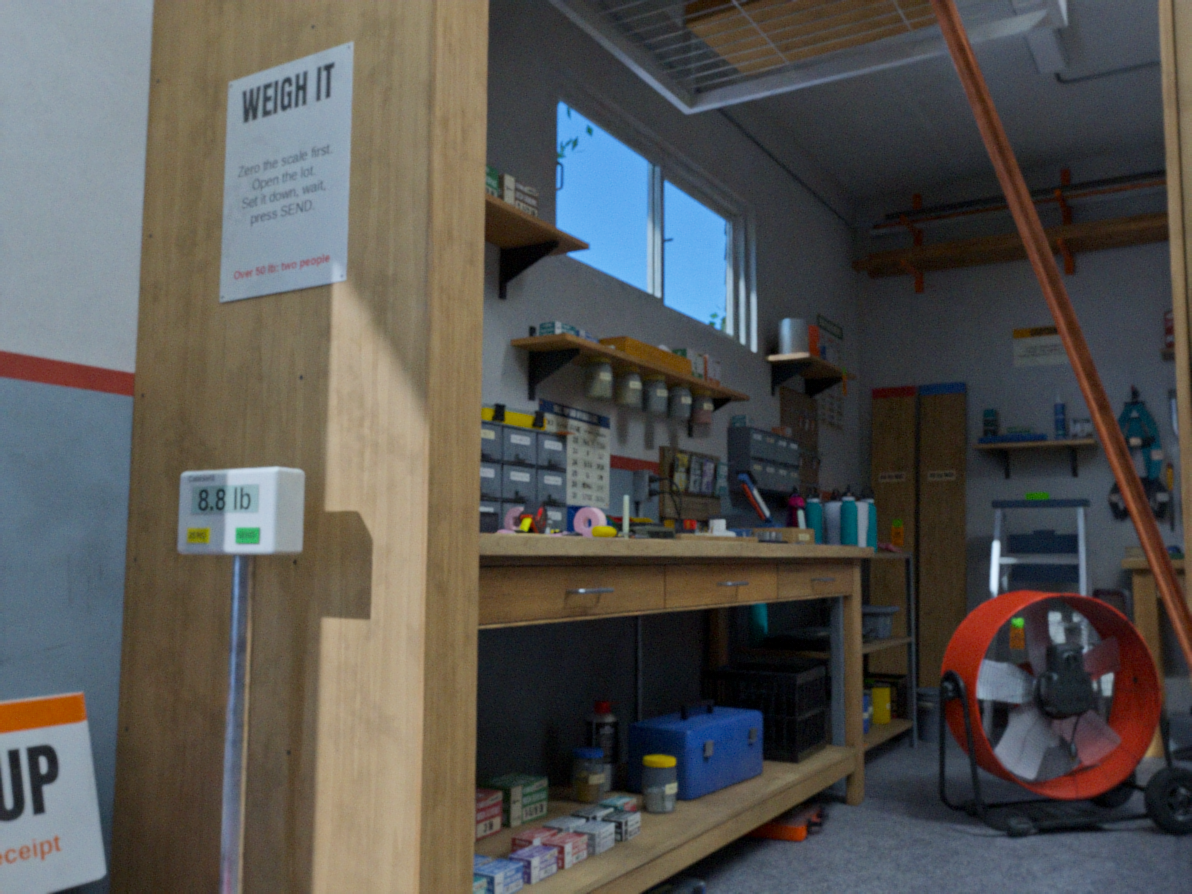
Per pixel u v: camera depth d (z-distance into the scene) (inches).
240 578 62.99
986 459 215.73
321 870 63.05
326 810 63.25
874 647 169.57
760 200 184.99
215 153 73.87
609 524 111.97
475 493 65.02
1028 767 134.27
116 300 75.52
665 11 155.07
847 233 228.54
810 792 128.53
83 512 72.60
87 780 69.55
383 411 63.65
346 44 67.95
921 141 202.93
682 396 140.50
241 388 70.38
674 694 148.17
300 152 69.31
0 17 69.11
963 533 212.20
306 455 66.70
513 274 115.48
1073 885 109.42
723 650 157.28
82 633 72.15
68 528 71.61
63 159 72.49
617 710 134.28
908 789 154.19
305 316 67.82
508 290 117.60
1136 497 31.89
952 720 136.85
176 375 73.98
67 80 73.00
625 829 96.21
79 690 71.78
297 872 64.03
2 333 68.31
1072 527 206.33
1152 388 201.21
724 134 172.42
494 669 112.27
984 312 218.45
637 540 89.85
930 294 224.52
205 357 72.55
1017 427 208.34
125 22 77.15
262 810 66.01
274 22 71.84
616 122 144.11
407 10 65.49
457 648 62.84
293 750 65.08
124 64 76.92
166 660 71.93
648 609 94.51
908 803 145.42
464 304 64.90
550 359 119.14
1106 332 206.20
